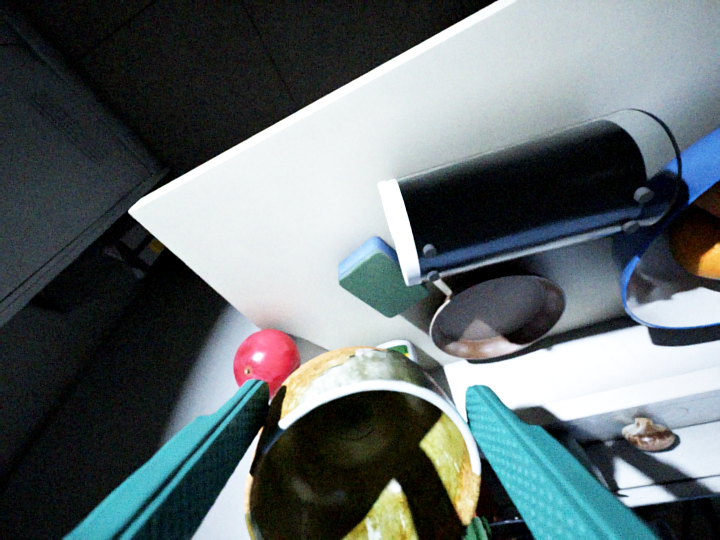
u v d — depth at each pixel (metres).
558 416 0.371
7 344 0.912
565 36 0.211
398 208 0.216
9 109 0.709
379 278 0.317
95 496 0.640
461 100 0.235
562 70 0.225
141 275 0.927
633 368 0.392
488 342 0.449
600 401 0.364
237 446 0.125
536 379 0.432
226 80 0.969
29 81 0.774
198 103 1.009
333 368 0.155
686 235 0.296
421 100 0.234
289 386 0.165
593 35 0.212
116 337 1.152
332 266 0.344
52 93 0.820
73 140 0.826
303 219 0.300
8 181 0.657
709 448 0.381
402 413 0.210
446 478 0.181
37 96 0.777
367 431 0.209
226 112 1.031
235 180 0.270
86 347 1.103
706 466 0.372
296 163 0.262
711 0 0.202
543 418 0.377
